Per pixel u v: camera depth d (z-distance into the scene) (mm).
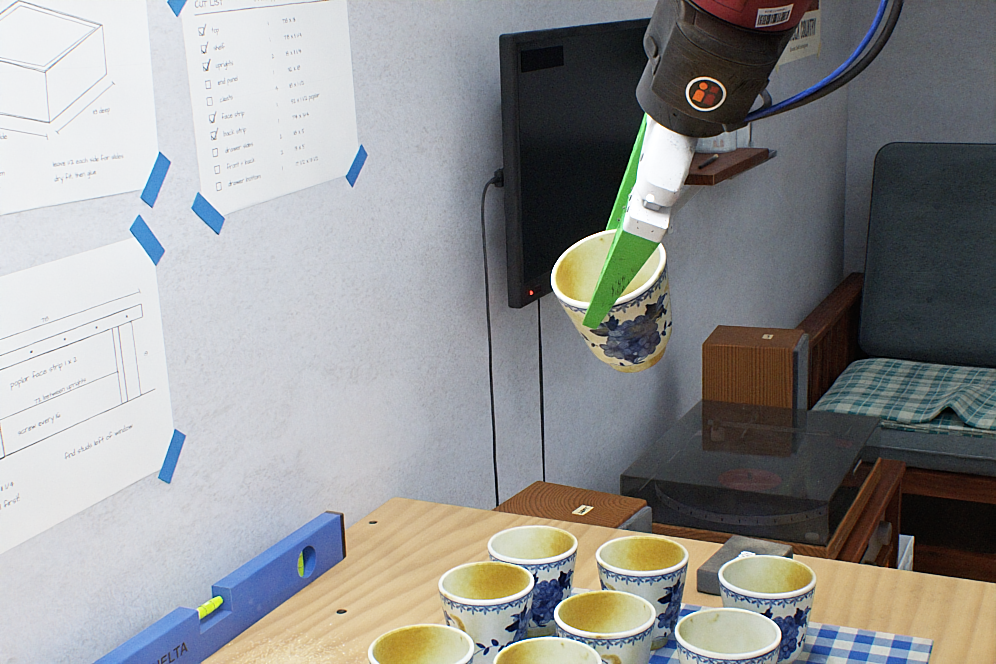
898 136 3841
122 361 1180
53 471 1113
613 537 1491
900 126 3832
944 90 3759
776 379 2407
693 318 2690
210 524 1315
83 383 1138
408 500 1618
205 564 1312
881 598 1325
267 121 1344
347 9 1464
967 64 3718
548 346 2037
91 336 1143
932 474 3045
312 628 1302
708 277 2761
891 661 1201
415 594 1368
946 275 3533
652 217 837
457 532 1519
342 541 1451
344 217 1491
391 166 1575
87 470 1150
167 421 1242
